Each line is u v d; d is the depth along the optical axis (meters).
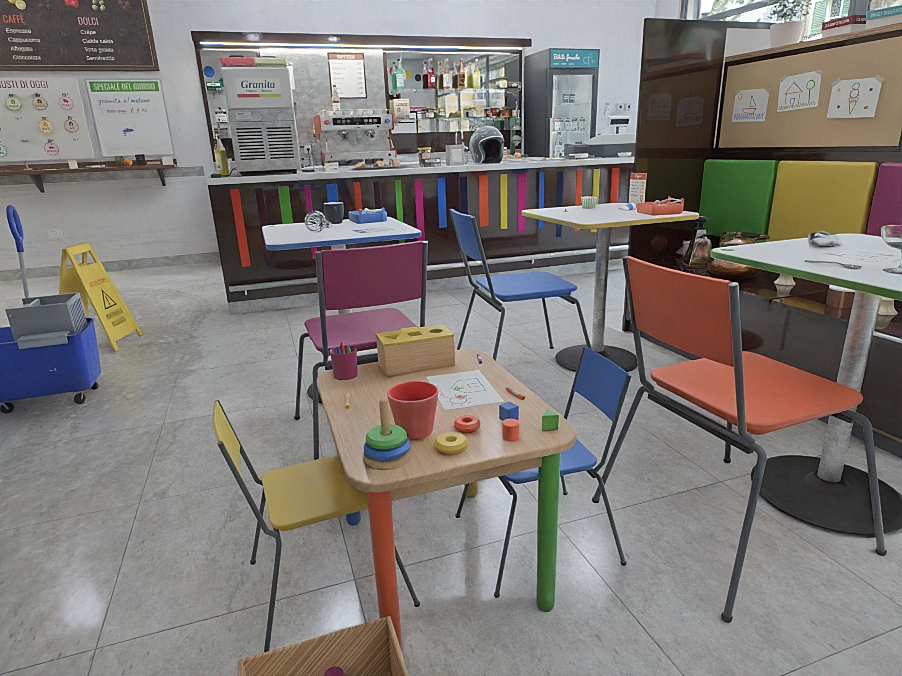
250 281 3.883
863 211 2.320
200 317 3.882
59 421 2.423
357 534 1.646
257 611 1.384
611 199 4.611
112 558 1.585
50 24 4.822
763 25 2.973
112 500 1.852
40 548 1.637
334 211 2.510
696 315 1.236
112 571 1.536
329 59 5.611
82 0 4.843
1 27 4.724
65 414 2.487
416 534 1.637
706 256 2.858
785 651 1.225
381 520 1.110
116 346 3.272
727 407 1.347
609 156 4.567
